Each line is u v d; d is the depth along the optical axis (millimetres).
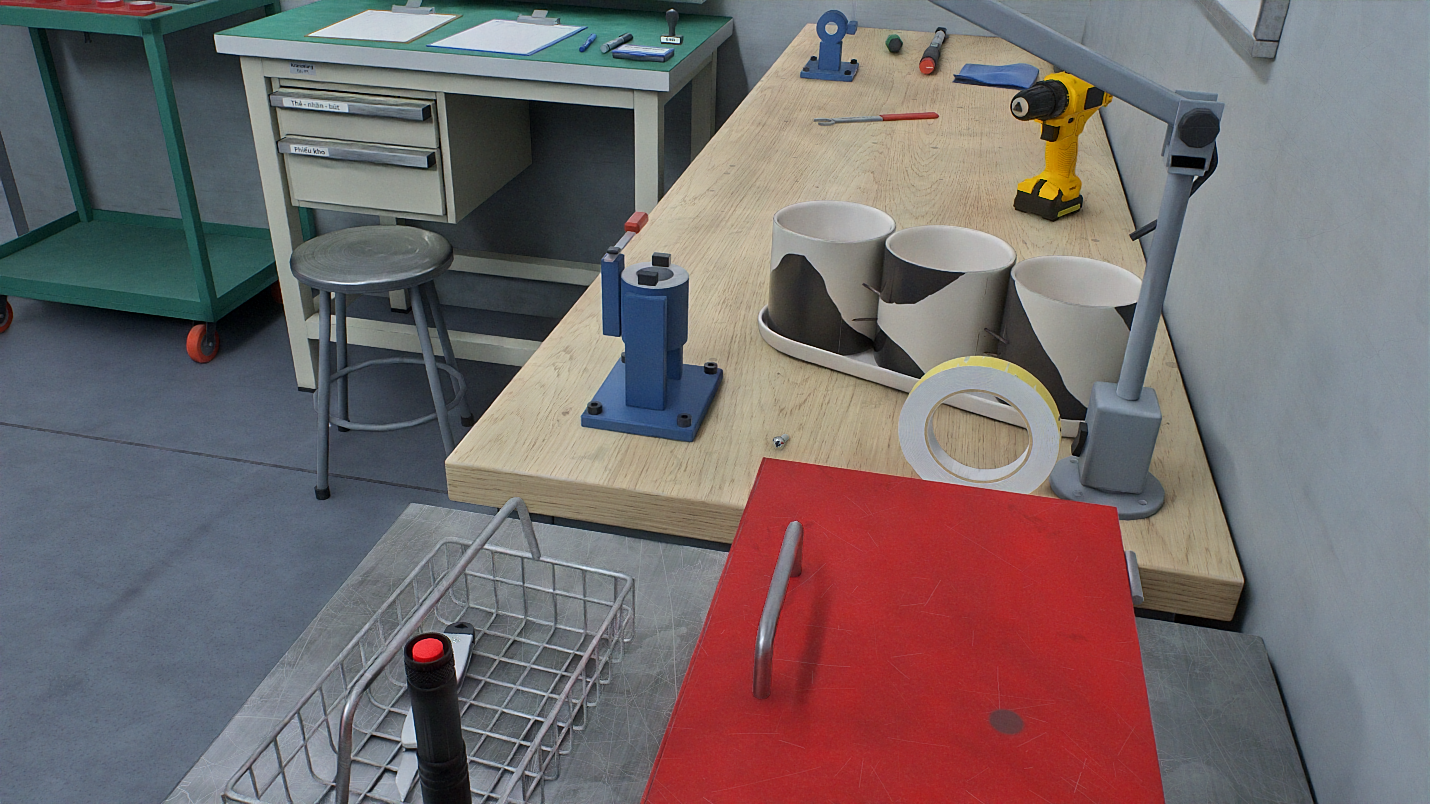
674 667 704
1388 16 701
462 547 722
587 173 2937
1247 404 889
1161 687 702
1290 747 661
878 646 529
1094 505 640
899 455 936
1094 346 931
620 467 906
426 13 2537
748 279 1257
